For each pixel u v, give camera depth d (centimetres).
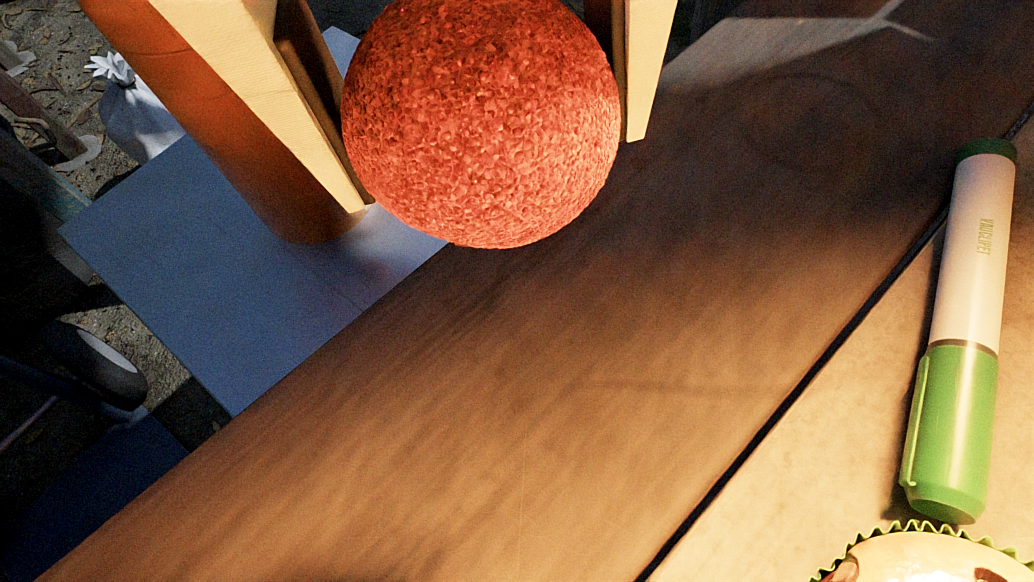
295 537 18.2
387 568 17.5
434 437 19.4
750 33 28.3
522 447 18.9
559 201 7.8
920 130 24.0
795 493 17.4
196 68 29.2
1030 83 24.7
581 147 7.6
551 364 20.3
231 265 42.6
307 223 40.7
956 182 21.3
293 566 17.8
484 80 6.8
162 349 120.6
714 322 20.5
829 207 22.5
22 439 113.2
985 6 27.5
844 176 23.2
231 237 44.0
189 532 18.6
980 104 24.4
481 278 22.5
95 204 47.4
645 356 20.1
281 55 7.4
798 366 19.3
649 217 23.2
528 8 7.2
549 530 17.5
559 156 7.4
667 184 23.9
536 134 7.1
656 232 22.8
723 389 19.2
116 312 126.8
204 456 19.9
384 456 19.3
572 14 7.7
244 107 31.8
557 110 7.1
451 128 6.9
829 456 17.8
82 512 103.4
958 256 19.2
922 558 13.2
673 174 24.2
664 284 21.5
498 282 22.3
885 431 18.0
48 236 119.4
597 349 20.4
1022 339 19.0
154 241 44.6
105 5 26.2
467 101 6.8
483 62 6.8
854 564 13.5
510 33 7.0
